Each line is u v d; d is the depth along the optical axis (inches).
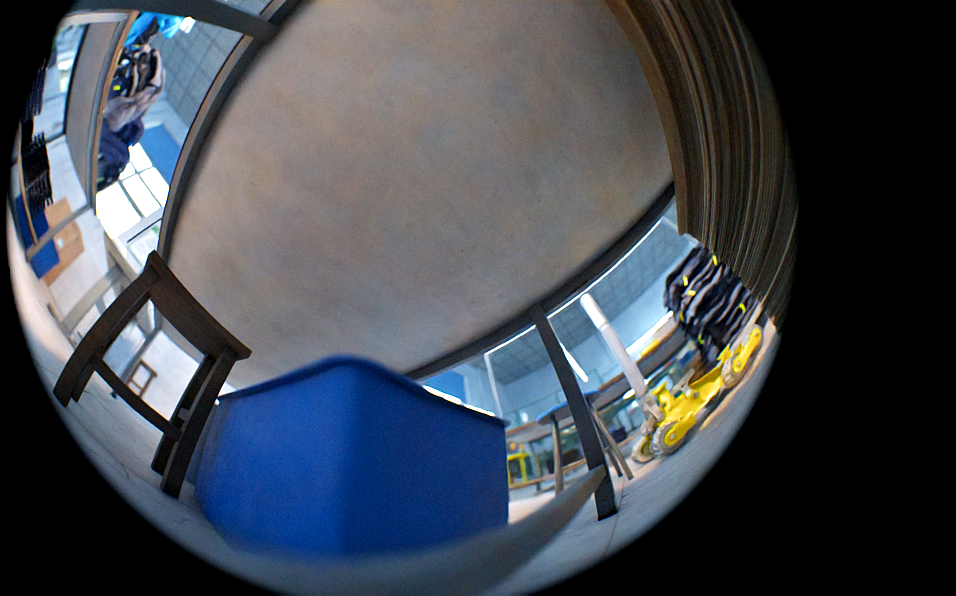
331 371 8.62
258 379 39.44
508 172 19.21
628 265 183.69
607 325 29.61
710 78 3.20
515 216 20.95
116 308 8.21
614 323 216.83
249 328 30.40
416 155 18.95
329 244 22.84
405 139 18.42
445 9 13.64
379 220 21.55
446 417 9.80
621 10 6.06
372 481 4.94
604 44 12.99
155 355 52.69
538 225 21.26
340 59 15.67
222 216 21.95
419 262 23.38
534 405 222.64
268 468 5.54
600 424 17.38
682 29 3.11
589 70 14.49
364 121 17.86
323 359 8.68
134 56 19.51
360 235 22.28
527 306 26.01
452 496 5.93
